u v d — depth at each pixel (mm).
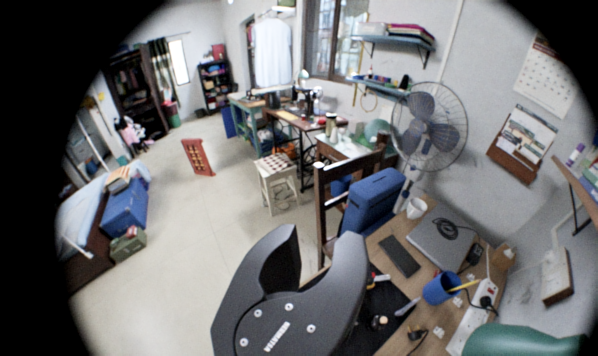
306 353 63
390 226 650
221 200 1669
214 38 2496
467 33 451
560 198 427
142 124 2496
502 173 703
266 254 110
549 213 475
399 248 578
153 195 1630
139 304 850
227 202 1658
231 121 2450
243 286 88
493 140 621
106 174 1198
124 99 1918
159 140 2766
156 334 762
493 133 651
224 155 2273
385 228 643
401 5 552
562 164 227
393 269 534
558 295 218
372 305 455
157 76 2181
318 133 1834
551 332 185
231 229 1449
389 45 783
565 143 370
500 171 708
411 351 368
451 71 640
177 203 1583
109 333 604
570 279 204
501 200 765
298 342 67
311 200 1774
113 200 1084
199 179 1877
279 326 72
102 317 648
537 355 77
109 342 562
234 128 2589
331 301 85
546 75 298
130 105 1991
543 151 470
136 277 977
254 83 2954
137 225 1204
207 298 1032
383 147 781
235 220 1519
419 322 425
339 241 130
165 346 733
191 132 2942
